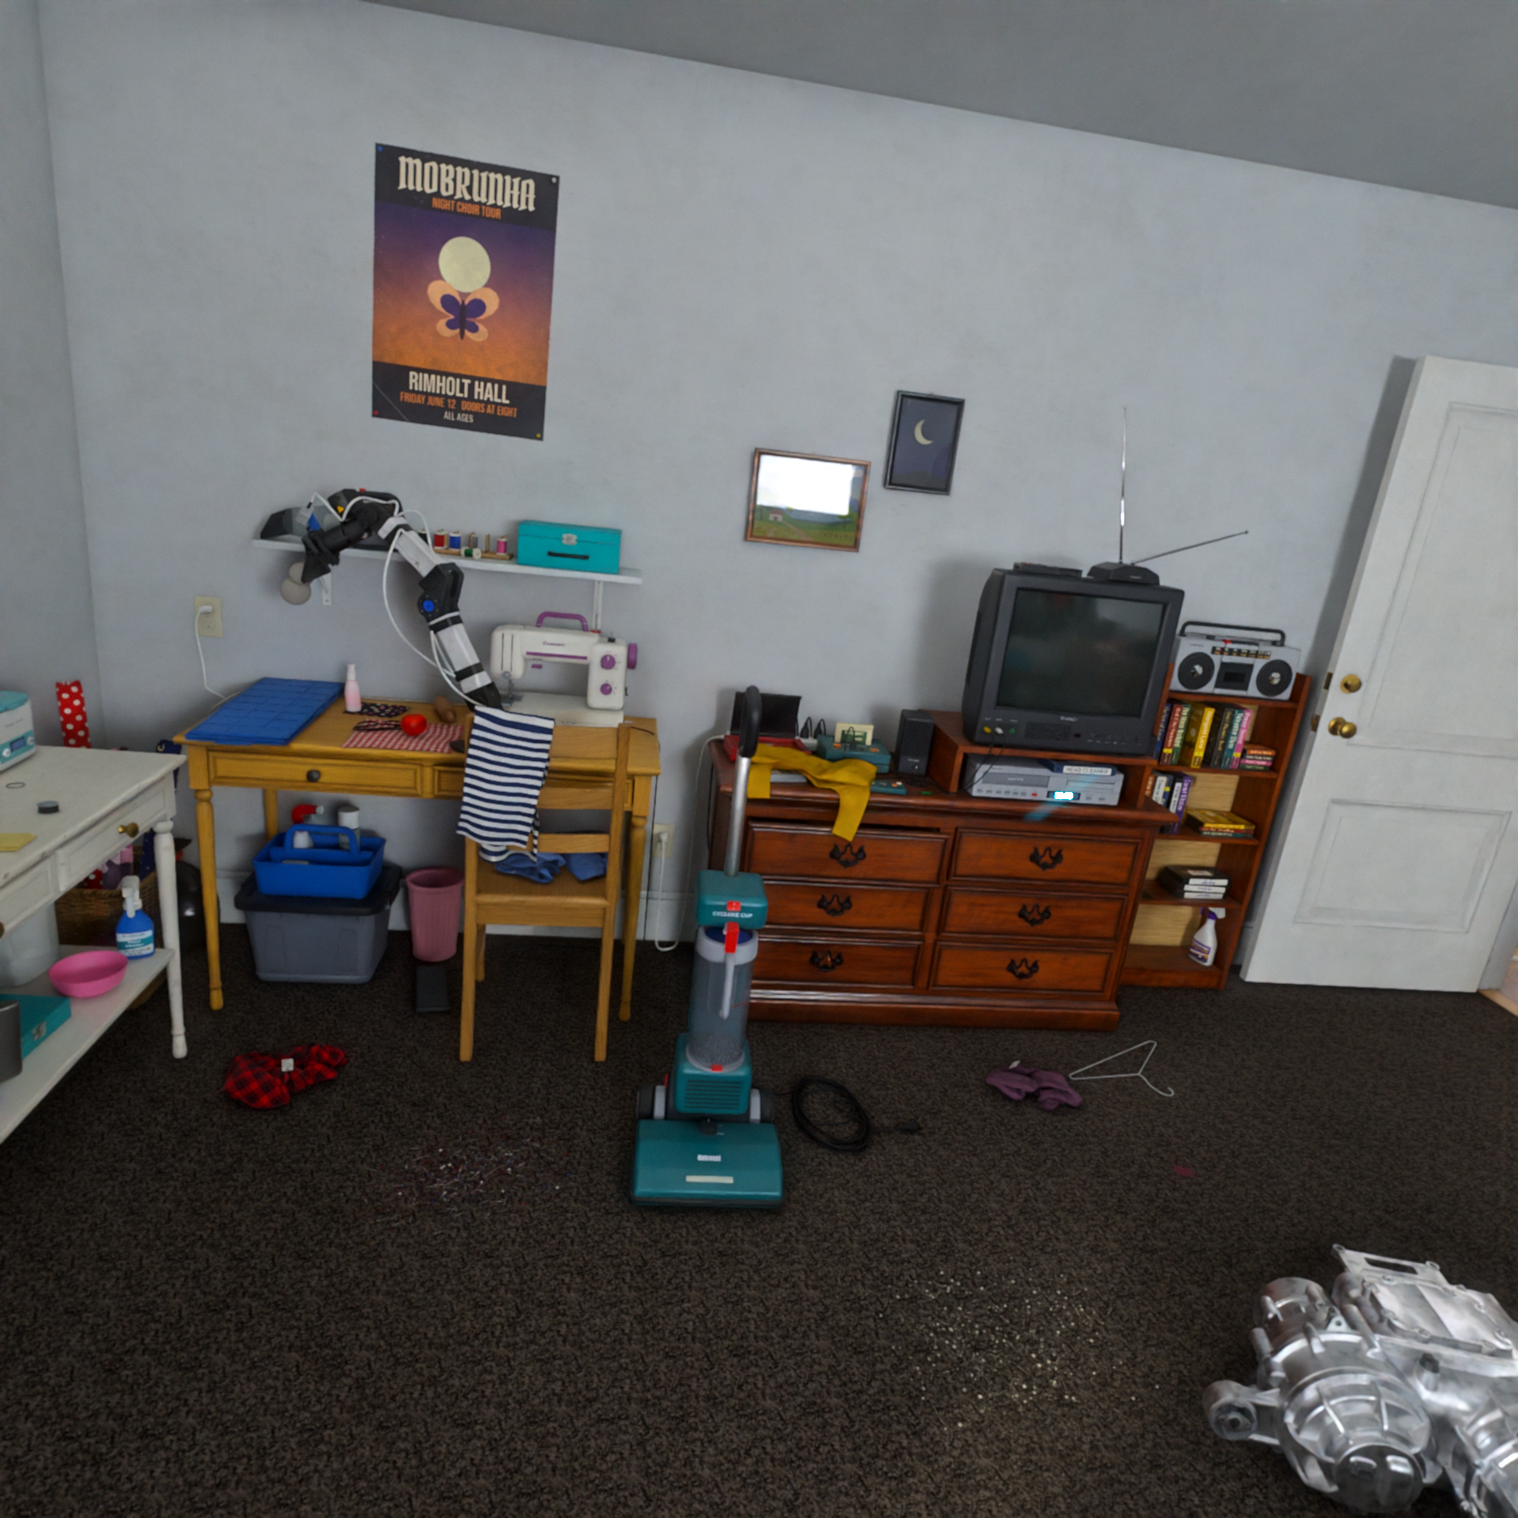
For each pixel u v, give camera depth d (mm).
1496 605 3026
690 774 3042
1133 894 2825
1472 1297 1706
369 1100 2268
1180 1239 2127
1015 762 2690
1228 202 2723
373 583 2750
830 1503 1492
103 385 2517
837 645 2974
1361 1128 2607
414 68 2392
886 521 2877
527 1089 2372
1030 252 2698
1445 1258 2162
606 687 2577
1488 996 3470
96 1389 1535
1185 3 1916
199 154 2391
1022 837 2711
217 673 2772
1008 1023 2890
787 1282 1893
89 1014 1973
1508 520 2945
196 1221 1875
